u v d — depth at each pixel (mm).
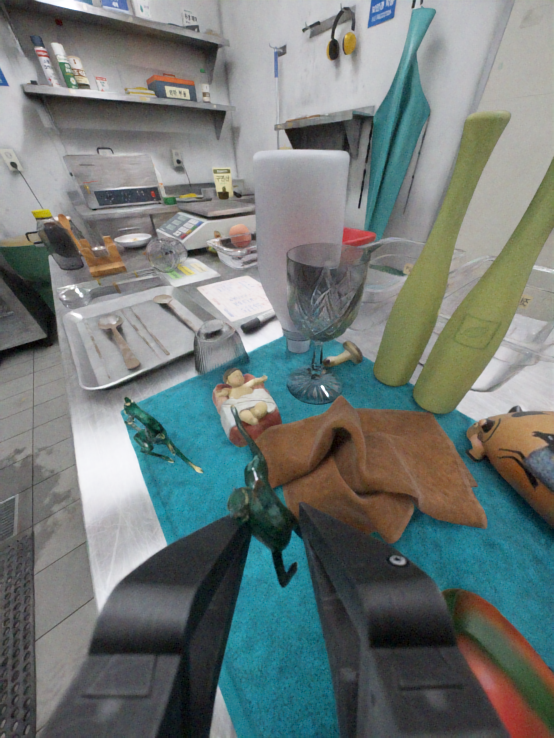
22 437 1252
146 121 1987
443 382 252
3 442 1230
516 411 233
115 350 403
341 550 72
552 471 168
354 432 202
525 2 858
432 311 245
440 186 1317
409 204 1471
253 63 1890
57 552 874
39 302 2134
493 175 1113
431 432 263
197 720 60
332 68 1478
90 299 534
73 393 329
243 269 707
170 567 62
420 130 1279
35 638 710
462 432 269
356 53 1352
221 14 1923
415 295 241
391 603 52
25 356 1794
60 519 957
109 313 504
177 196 2372
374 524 174
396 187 1425
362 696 51
